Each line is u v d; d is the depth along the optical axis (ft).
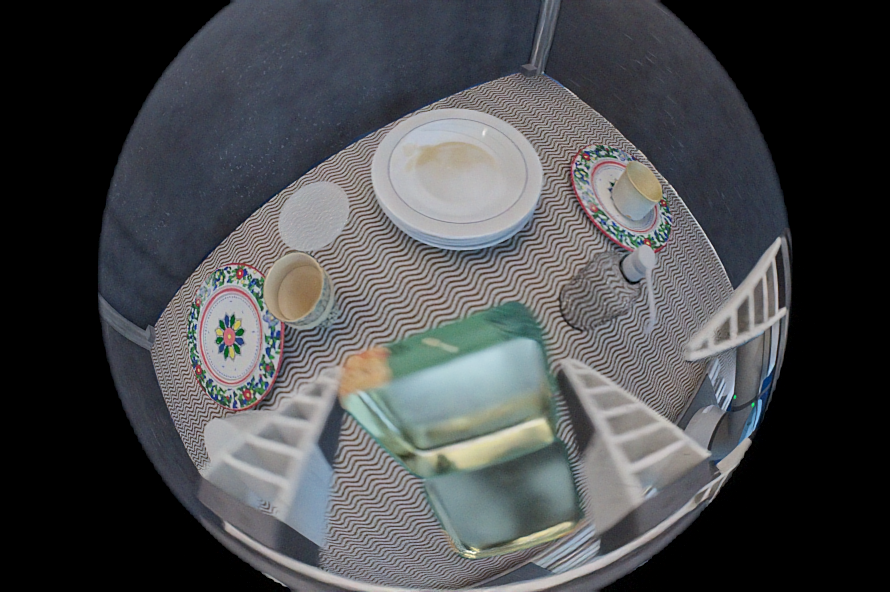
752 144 0.593
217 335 1.253
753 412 0.419
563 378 0.319
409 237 1.490
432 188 1.412
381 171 1.356
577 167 1.579
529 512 0.339
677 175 1.586
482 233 1.249
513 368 0.334
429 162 1.464
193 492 0.635
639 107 1.499
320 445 0.226
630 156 1.653
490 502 0.356
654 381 1.263
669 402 1.215
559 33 1.550
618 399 0.262
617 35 1.136
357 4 0.843
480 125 1.487
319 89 1.209
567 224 1.539
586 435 0.238
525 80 1.969
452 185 1.420
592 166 1.601
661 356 1.307
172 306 1.319
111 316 0.582
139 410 0.603
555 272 1.449
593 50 1.444
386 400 0.340
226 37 0.491
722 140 0.951
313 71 1.084
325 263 1.439
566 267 1.459
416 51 1.365
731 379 1.209
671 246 1.529
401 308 1.377
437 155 1.480
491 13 1.306
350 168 1.627
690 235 1.569
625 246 1.422
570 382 0.297
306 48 0.929
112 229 0.480
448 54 1.503
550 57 1.838
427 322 1.360
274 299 1.065
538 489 0.350
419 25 1.188
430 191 1.406
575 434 0.264
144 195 0.716
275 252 1.453
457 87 1.829
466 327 0.275
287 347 1.298
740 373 0.687
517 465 0.367
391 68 1.379
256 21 0.557
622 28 1.035
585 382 0.310
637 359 1.307
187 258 1.306
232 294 1.324
